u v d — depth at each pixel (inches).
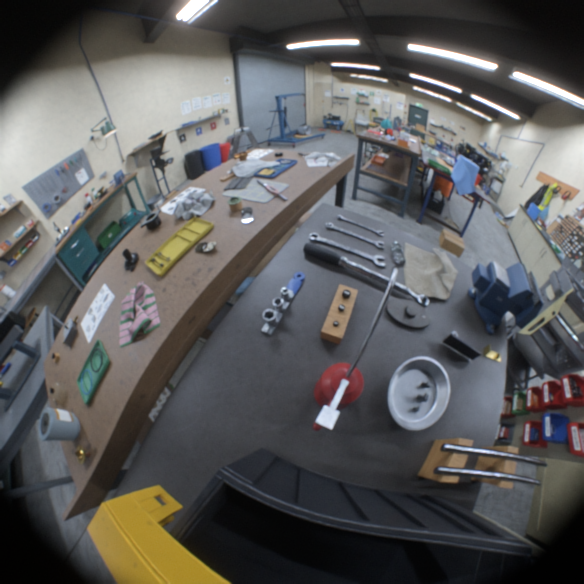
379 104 158.75
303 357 15.77
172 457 10.09
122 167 67.54
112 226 79.79
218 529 5.89
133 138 61.08
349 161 36.29
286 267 20.91
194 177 118.80
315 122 227.94
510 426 21.28
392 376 14.46
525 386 29.50
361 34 38.40
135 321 16.16
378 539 5.07
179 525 2.48
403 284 19.49
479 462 7.16
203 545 4.04
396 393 13.07
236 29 40.47
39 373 11.38
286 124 138.20
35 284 27.87
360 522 3.09
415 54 54.22
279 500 3.97
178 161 106.55
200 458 10.57
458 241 69.15
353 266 19.73
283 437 12.20
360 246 22.55
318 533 6.20
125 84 30.57
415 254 21.76
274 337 16.76
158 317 17.77
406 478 8.90
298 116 185.76
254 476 5.42
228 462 10.70
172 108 69.10
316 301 18.61
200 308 17.11
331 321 16.15
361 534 5.69
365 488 8.73
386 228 24.59
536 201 53.77
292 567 3.93
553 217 42.29
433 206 89.97
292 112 172.50
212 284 17.48
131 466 8.13
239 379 14.76
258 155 42.75
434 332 16.31
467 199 113.91
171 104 65.78
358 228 24.42
